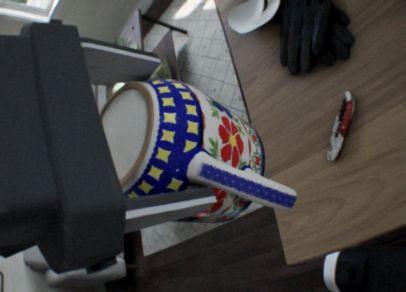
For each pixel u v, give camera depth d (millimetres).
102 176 119
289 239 556
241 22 707
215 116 195
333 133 506
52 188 107
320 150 533
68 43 139
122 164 183
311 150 548
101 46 168
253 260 1601
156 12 2912
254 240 1618
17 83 116
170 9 2684
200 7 2310
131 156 179
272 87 639
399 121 424
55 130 115
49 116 116
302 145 565
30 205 100
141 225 154
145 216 138
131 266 2480
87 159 118
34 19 2872
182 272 2054
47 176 108
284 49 599
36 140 111
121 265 2365
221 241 1809
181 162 175
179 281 2067
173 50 2220
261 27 684
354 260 975
